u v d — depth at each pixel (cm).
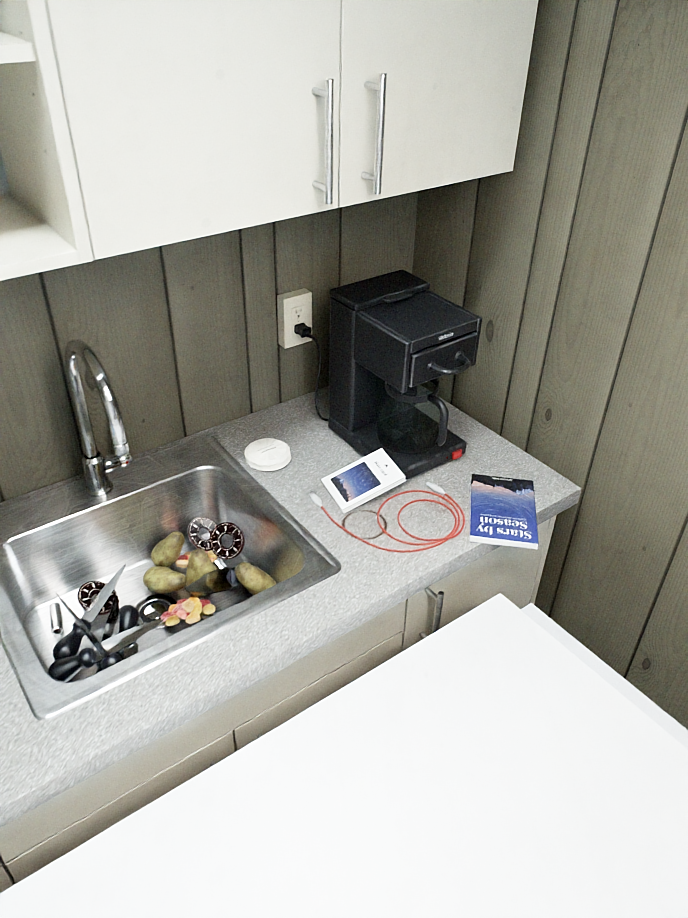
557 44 126.7
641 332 132.6
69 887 95.4
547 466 154.9
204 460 153.9
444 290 171.3
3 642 114.5
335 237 159.3
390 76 110.3
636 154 121.9
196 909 93.6
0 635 115.5
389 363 136.1
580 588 168.4
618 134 123.2
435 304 143.2
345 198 116.4
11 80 93.4
